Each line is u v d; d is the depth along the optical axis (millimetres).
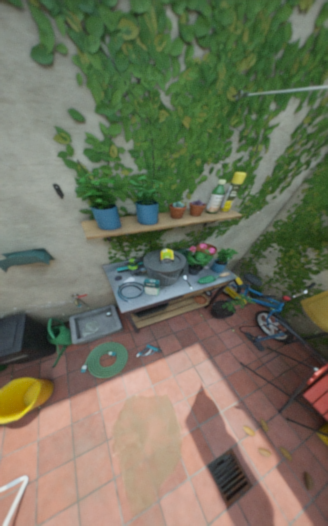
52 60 376
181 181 758
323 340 1412
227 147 699
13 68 366
